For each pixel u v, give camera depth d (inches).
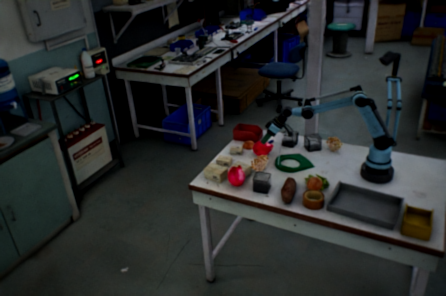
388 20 259.37
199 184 83.19
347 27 234.81
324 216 70.79
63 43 132.76
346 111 175.98
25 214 105.56
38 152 105.86
